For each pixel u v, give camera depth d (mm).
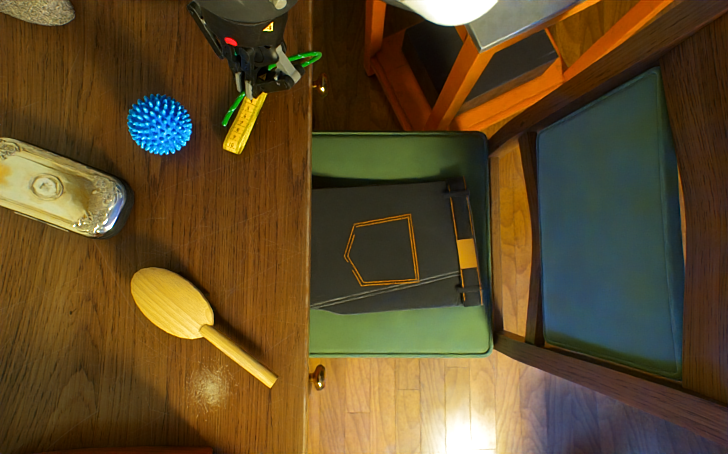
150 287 524
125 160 571
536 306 719
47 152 542
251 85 490
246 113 561
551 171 684
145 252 560
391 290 830
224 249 561
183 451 522
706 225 455
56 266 557
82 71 582
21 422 540
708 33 447
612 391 533
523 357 728
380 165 860
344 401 1270
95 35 586
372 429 1264
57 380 544
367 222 834
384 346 837
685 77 470
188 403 543
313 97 1356
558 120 681
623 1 1394
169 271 532
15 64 581
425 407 1271
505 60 1111
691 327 461
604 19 1388
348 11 1384
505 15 622
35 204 531
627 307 529
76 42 585
